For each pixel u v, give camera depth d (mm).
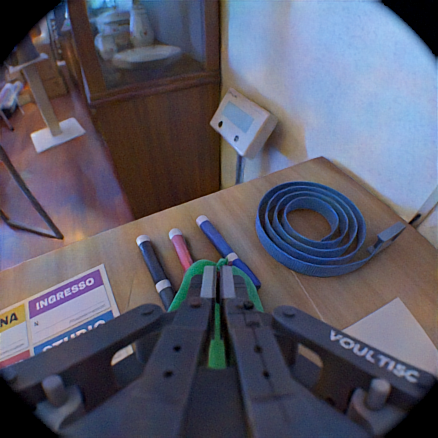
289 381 52
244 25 573
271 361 58
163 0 914
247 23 560
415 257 318
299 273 305
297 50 462
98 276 298
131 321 81
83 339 70
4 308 263
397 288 287
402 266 309
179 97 757
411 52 275
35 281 292
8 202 1485
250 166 822
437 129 289
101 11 1590
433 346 233
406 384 52
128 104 695
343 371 65
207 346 93
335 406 67
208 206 386
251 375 54
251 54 598
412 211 369
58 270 304
